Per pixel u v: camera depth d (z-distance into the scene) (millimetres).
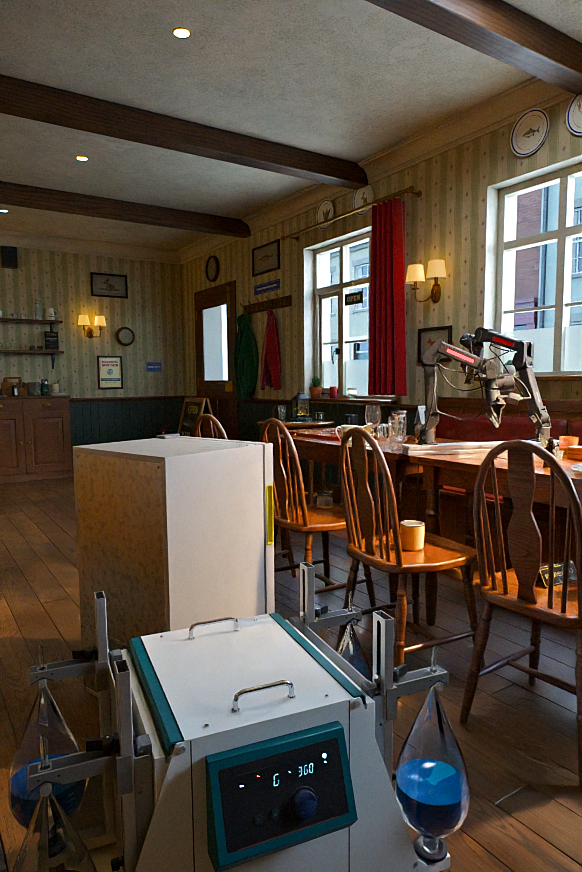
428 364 2489
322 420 4729
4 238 6407
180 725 993
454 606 2760
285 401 5681
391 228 4111
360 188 4589
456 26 2490
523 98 3345
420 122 3762
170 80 3208
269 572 1991
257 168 4136
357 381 5015
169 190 5055
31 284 6620
